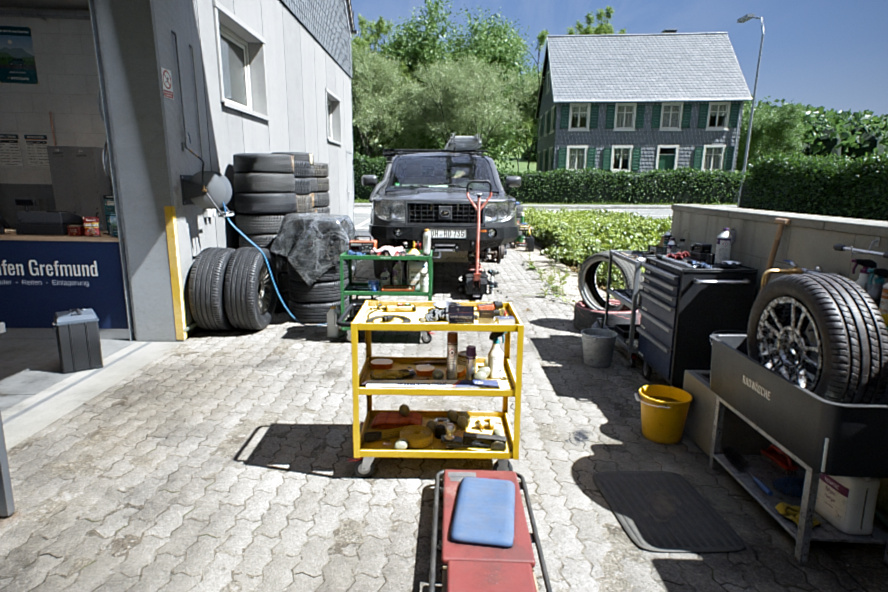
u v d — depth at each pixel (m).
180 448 3.093
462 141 8.434
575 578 2.115
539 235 12.540
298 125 9.036
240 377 4.183
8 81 7.793
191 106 5.227
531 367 4.451
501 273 8.894
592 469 2.899
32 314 5.096
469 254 7.230
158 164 4.752
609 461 2.984
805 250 3.122
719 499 2.651
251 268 5.107
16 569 2.170
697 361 3.609
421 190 7.789
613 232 12.000
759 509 2.580
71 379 4.135
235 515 2.491
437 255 7.307
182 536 2.348
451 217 7.014
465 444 2.821
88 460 2.971
